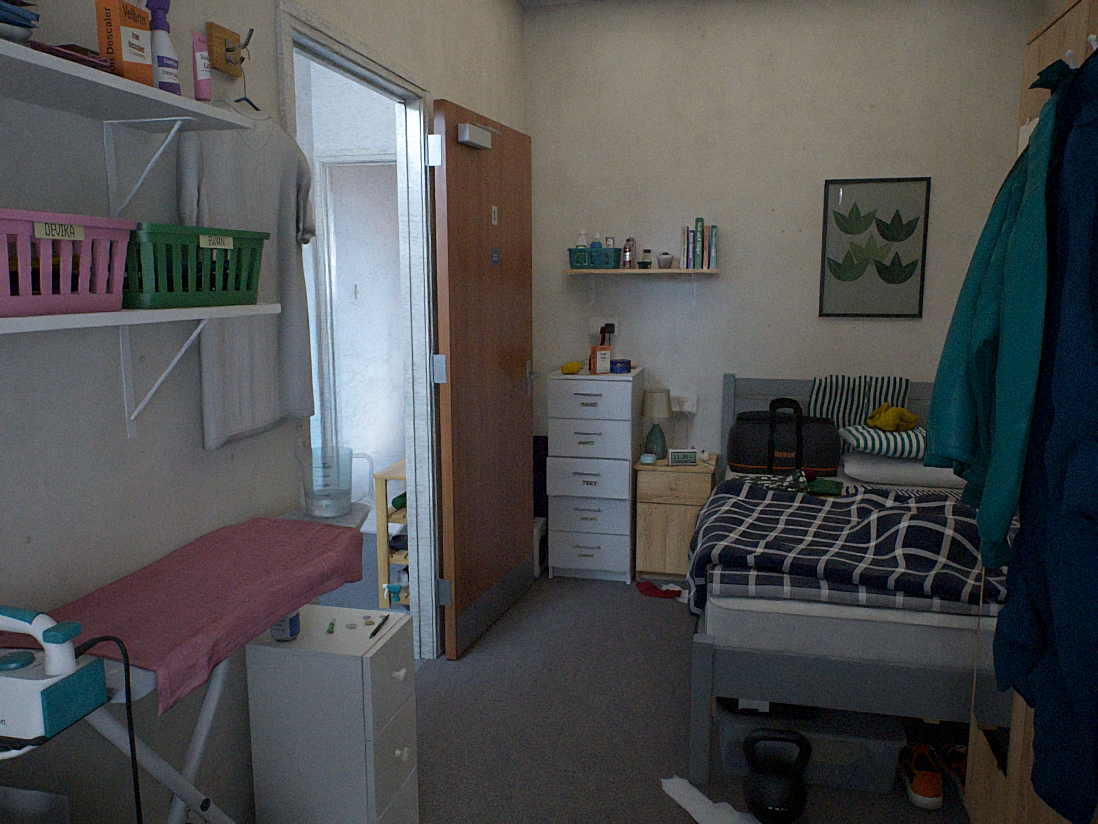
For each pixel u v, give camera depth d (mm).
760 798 2208
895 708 2269
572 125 4178
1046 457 1318
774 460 3834
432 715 2808
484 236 3247
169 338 1704
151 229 1290
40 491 1406
